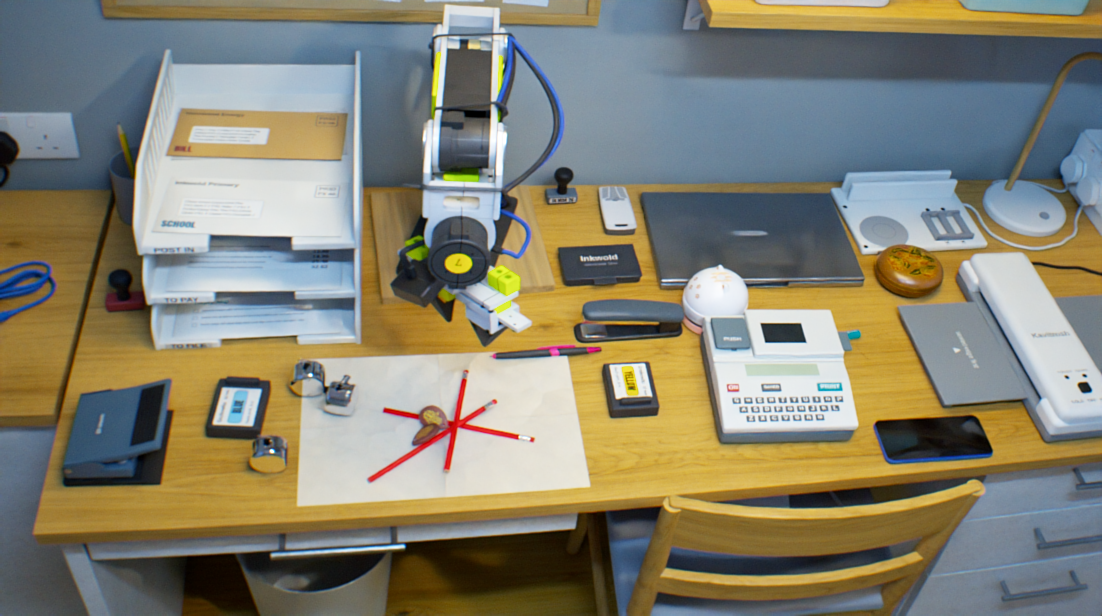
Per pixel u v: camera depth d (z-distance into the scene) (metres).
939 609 1.860
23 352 1.404
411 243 1.308
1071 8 1.568
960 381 1.617
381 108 1.719
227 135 1.523
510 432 1.443
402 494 1.340
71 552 1.287
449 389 1.483
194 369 1.435
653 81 1.799
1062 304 1.790
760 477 1.452
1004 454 1.548
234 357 1.463
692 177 1.948
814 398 1.508
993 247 1.918
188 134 1.510
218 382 1.401
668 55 1.772
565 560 2.102
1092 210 2.017
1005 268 1.769
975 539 1.723
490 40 1.438
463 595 2.007
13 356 1.396
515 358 1.541
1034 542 1.776
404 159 1.791
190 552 1.332
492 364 1.531
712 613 1.579
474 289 1.278
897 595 1.613
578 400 1.506
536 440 1.440
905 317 1.708
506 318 1.270
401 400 1.455
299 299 1.546
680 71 1.797
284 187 1.461
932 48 1.878
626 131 1.852
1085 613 2.012
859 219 1.896
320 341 1.502
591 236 1.776
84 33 1.528
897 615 1.880
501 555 2.088
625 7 1.699
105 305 1.474
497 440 1.430
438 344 1.544
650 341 1.615
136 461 1.290
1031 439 1.578
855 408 1.574
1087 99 2.033
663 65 1.783
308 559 1.994
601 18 1.702
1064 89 2.004
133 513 1.252
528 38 1.697
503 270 1.283
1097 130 2.041
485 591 2.021
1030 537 1.761
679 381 1.563
